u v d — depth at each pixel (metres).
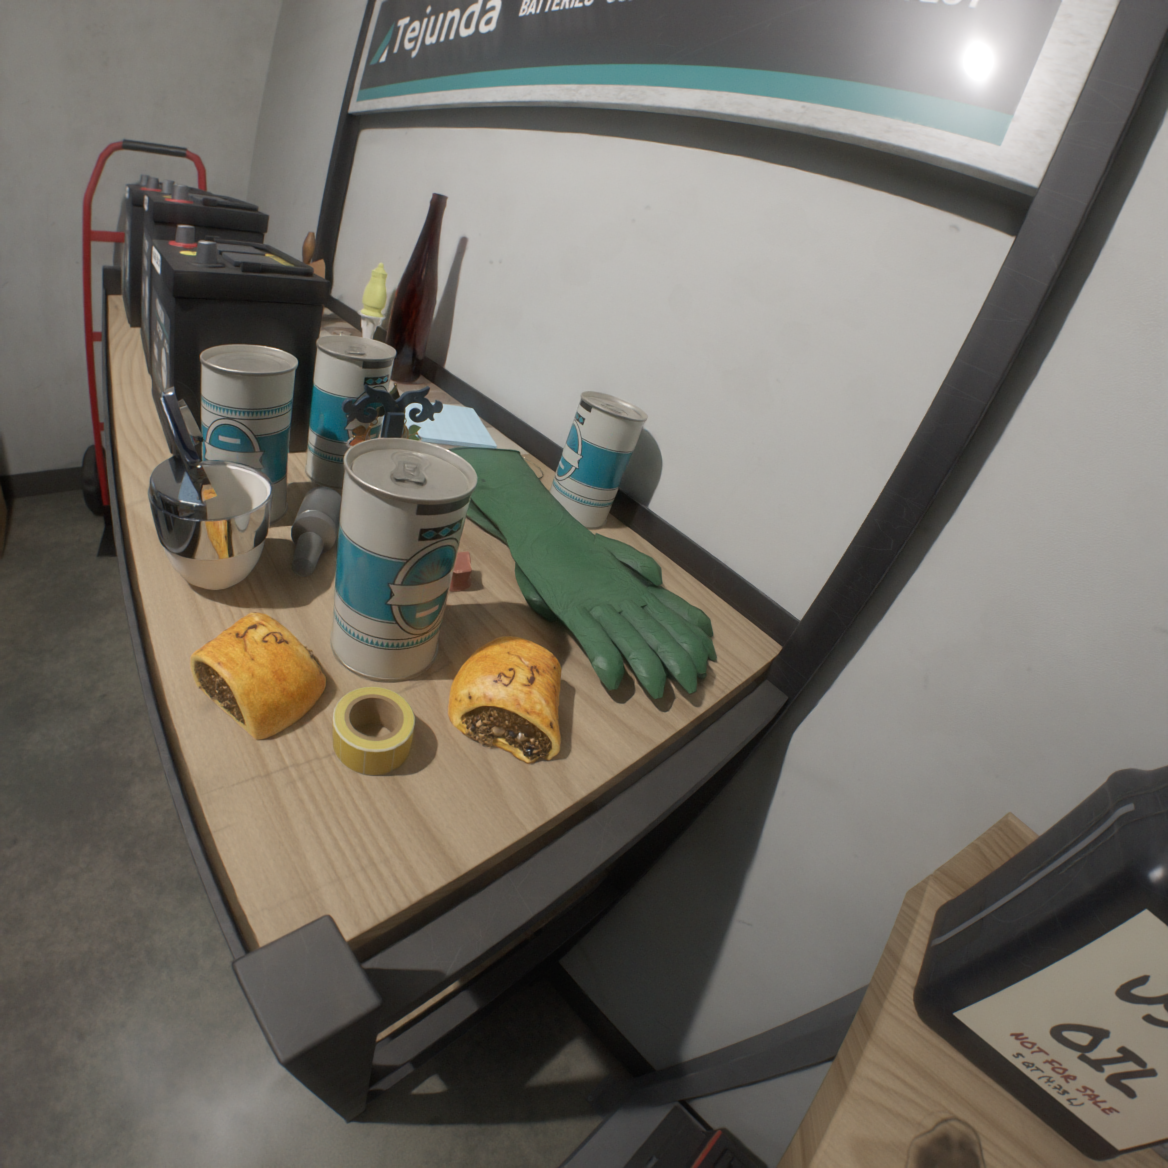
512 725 0.282
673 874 0.635
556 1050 0.815
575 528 0.459
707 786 0.519
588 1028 0.867
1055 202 0.233
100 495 1.467
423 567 0.258
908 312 0.349
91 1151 0.426
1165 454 0.247
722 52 0.354
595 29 0.429
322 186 1.010
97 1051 0.536
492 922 0.218
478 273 0.683
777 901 0.528
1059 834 0.276
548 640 0.373
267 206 1.305
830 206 0.368
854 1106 0.223
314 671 0.259
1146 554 0.265
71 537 1.407
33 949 0.601
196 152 1.270
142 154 1.164
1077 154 0.215
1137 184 0.218
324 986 0.124
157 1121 0.500
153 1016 0.619
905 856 0.419
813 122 0.326
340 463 0.431
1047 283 0.250
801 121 0.331
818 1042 0.407
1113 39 0.177
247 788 0.210
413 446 0.283
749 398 0.460
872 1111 0.221
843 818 0.461
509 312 0.654
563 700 0.329
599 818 0.286
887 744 0.422
